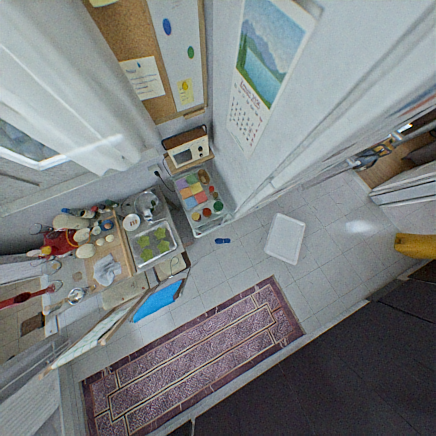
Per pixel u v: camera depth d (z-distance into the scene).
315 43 0.184
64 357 0.625
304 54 0.200
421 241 1.379
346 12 0.149
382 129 0.281
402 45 0.132
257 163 0.449
